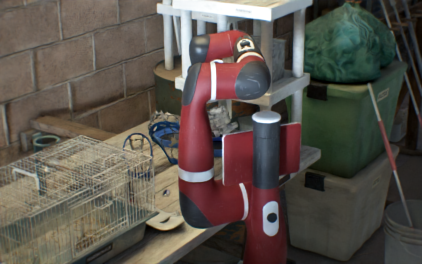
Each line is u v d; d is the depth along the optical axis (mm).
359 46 3283
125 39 3891
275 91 2645
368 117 3463
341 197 3505
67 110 3638
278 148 2129
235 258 3661
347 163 3458
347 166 3465
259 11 2522
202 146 2084
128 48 3926
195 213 2161
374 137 3616
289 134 2186
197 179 2119
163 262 2189
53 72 3509
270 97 2615
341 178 3508
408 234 3223
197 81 2014
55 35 3470
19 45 3302
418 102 4768
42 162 2279
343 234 3590
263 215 2181
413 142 4874
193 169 2107
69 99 3626
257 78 2013
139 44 3995
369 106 3405
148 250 2232
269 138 2097
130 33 3915
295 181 3623
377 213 3898
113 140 3075
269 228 2190
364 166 3599
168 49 3512
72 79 3621
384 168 3741
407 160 4838
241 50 2199
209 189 2150
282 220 2254
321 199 3577
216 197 2169
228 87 2016
